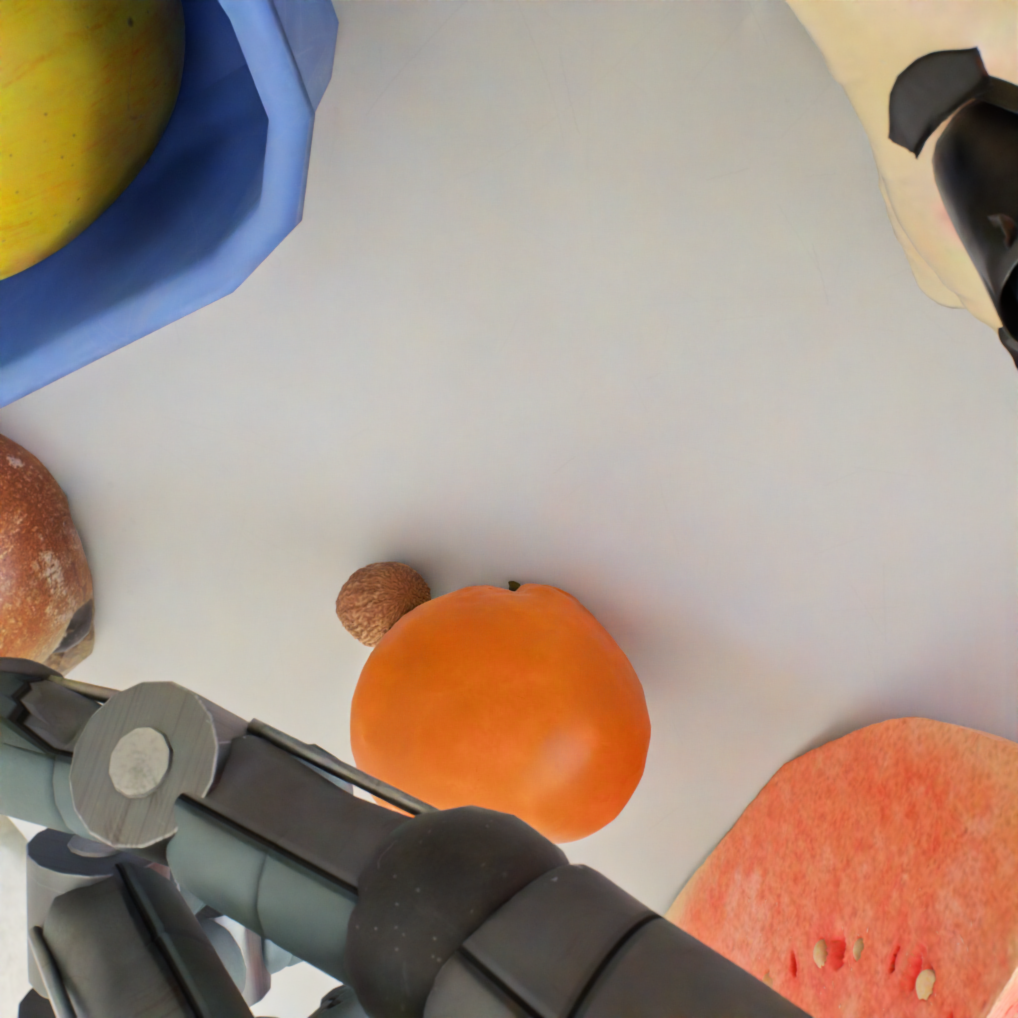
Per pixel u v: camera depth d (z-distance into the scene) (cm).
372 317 29.0
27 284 28.9
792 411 26.8
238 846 16.0
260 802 16.5
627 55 24.0
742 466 27.9
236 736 17.3
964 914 24.4
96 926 17.7
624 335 27.2
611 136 25.0
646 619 31.1
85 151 23.3
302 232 28.4
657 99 24.3
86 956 17.4
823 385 26.3
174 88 25.3
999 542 26.9
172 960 16.5
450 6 24.6
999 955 23.1
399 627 29.4
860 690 30.1
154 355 31.7
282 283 29.3
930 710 29.7
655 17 23.5
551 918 14.4
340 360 30.0
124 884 18.4
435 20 24.9
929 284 20.5
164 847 16.7
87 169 23.5
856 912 27.7
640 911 14.9
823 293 25.3
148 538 35.3
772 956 30.3
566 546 30.7
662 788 33.9
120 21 23.2
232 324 30.4
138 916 17.6
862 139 23.4
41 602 33.9
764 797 32.5
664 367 27.3
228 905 16.3
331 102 26.5
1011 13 15.8
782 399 26.8
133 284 24.8
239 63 26.5
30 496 33.8
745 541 28.9
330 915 15.4
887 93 16.1
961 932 24.3
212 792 16.6
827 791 30.0
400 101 26.0
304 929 15.7
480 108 25.5
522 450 29.6
